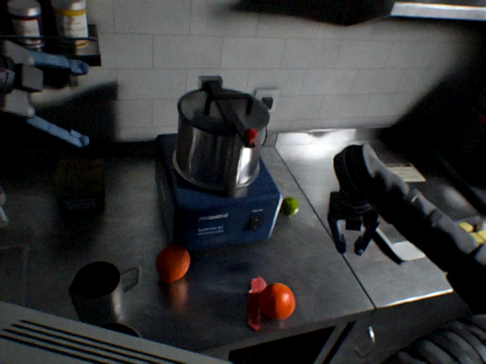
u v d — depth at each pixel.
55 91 1.082
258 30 1.144
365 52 1.309
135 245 1.005
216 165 0.892
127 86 1.136
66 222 1.030
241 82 1.242
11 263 0.910
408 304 1.012
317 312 0.929
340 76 1.344
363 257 1.084
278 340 1.606
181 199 0.892
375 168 0.689
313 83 1.329
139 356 0.231
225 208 0.920
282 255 1.048
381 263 1.076
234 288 0.948
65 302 0.859
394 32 1.291
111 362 0.217
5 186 1.098
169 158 1.001
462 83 1.547
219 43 1.134
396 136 1.606
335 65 1.307
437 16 0.950
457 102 1.612
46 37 0.864
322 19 1.182
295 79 1.296
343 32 1.233
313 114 1.420
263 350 1.564
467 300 0.617
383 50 1.326
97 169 1.081
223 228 0.966
